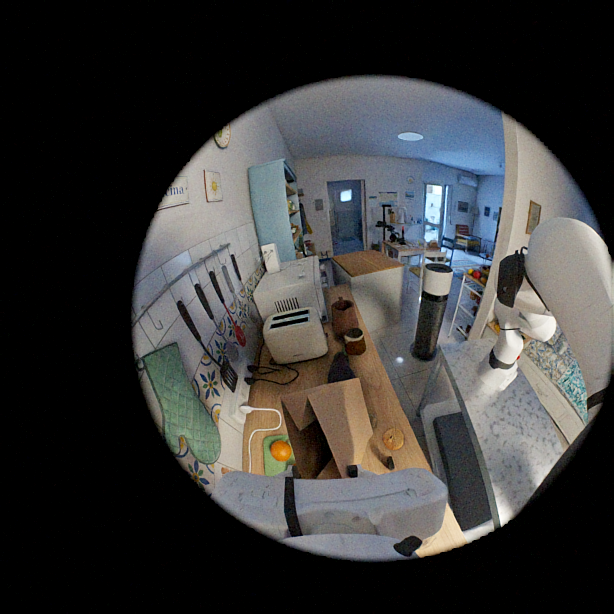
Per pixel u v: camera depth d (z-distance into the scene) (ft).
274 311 2.772
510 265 0.814
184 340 1.021
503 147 5.151
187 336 1.074
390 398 2.048
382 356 6.240
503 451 1.352
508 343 1.760
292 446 0.497
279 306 2.753
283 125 4.041
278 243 3.582
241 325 2.288
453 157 9.750
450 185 14.223
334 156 10.458
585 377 0.256
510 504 0.791
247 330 2.478
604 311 0.204
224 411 1.347
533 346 4.193
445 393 4.903
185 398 0.715
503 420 1.672
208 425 0.850
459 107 2.888
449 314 8.158
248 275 2.777
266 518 0.168
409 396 4.924
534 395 1.836
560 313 0.354
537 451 1.186
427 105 3.265
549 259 0.354
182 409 0.643
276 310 2.775
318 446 0.733
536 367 4.105
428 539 0.696
